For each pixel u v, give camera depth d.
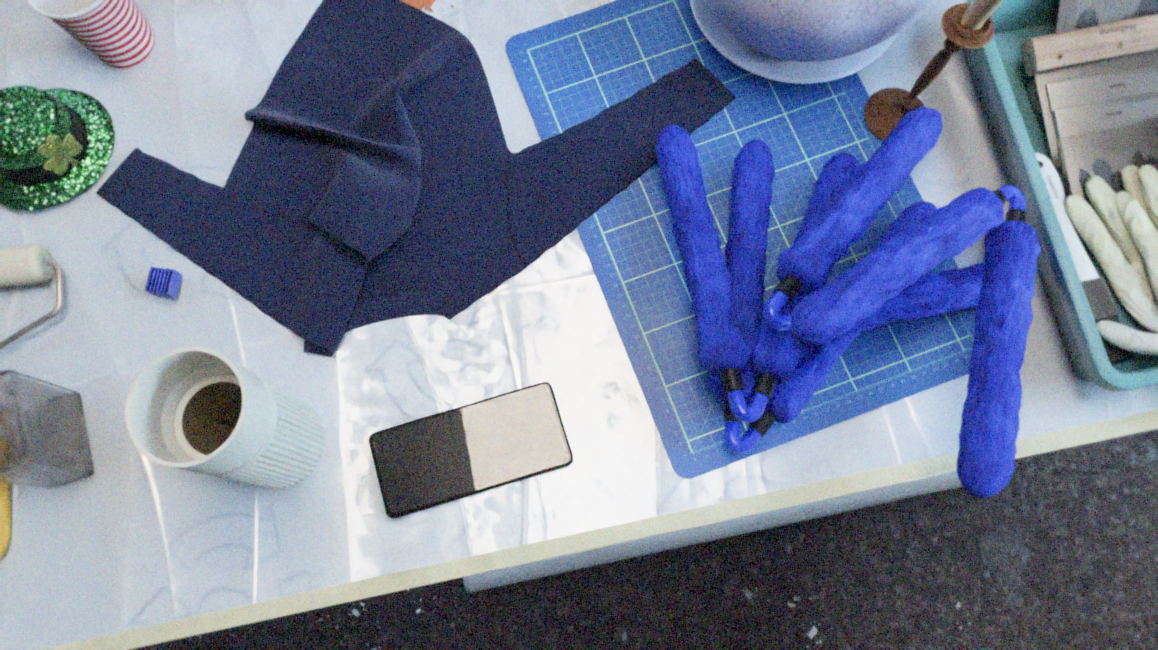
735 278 0.720
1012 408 0.586
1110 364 0.674
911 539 1.400
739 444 0.693
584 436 0.731
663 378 0.739
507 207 0.784
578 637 1.376
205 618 0.701
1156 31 0.766
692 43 0.822
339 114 0.813
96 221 0.796
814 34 0.686
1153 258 0.731
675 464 0.720
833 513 1.414
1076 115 0.764
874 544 1.400
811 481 0.716
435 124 0.808
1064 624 1.360
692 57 0.818
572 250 0.775
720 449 0.722
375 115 0.789
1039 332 0.743
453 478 0.716
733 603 1.382
